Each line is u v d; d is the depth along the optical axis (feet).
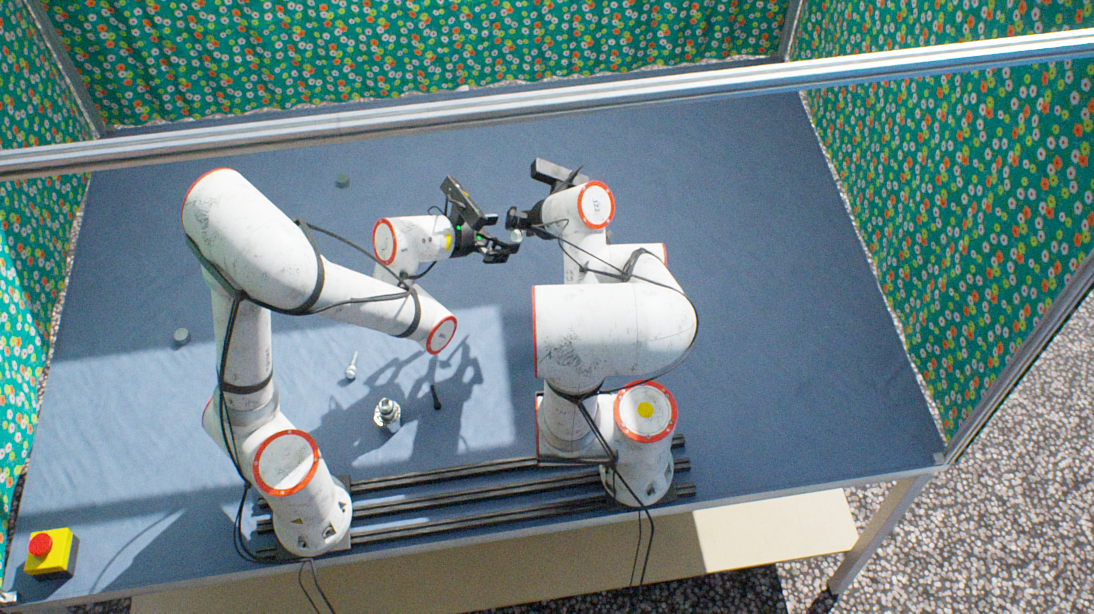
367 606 6.906
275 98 7.404
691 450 5.716
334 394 5.962
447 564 7.087
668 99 2.891
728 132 7.313
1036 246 4.646
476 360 6.104
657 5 7.303
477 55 7.379
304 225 4.187
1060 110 4.313
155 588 5.298
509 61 7.519
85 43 6.755
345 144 7.263
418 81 7.509
